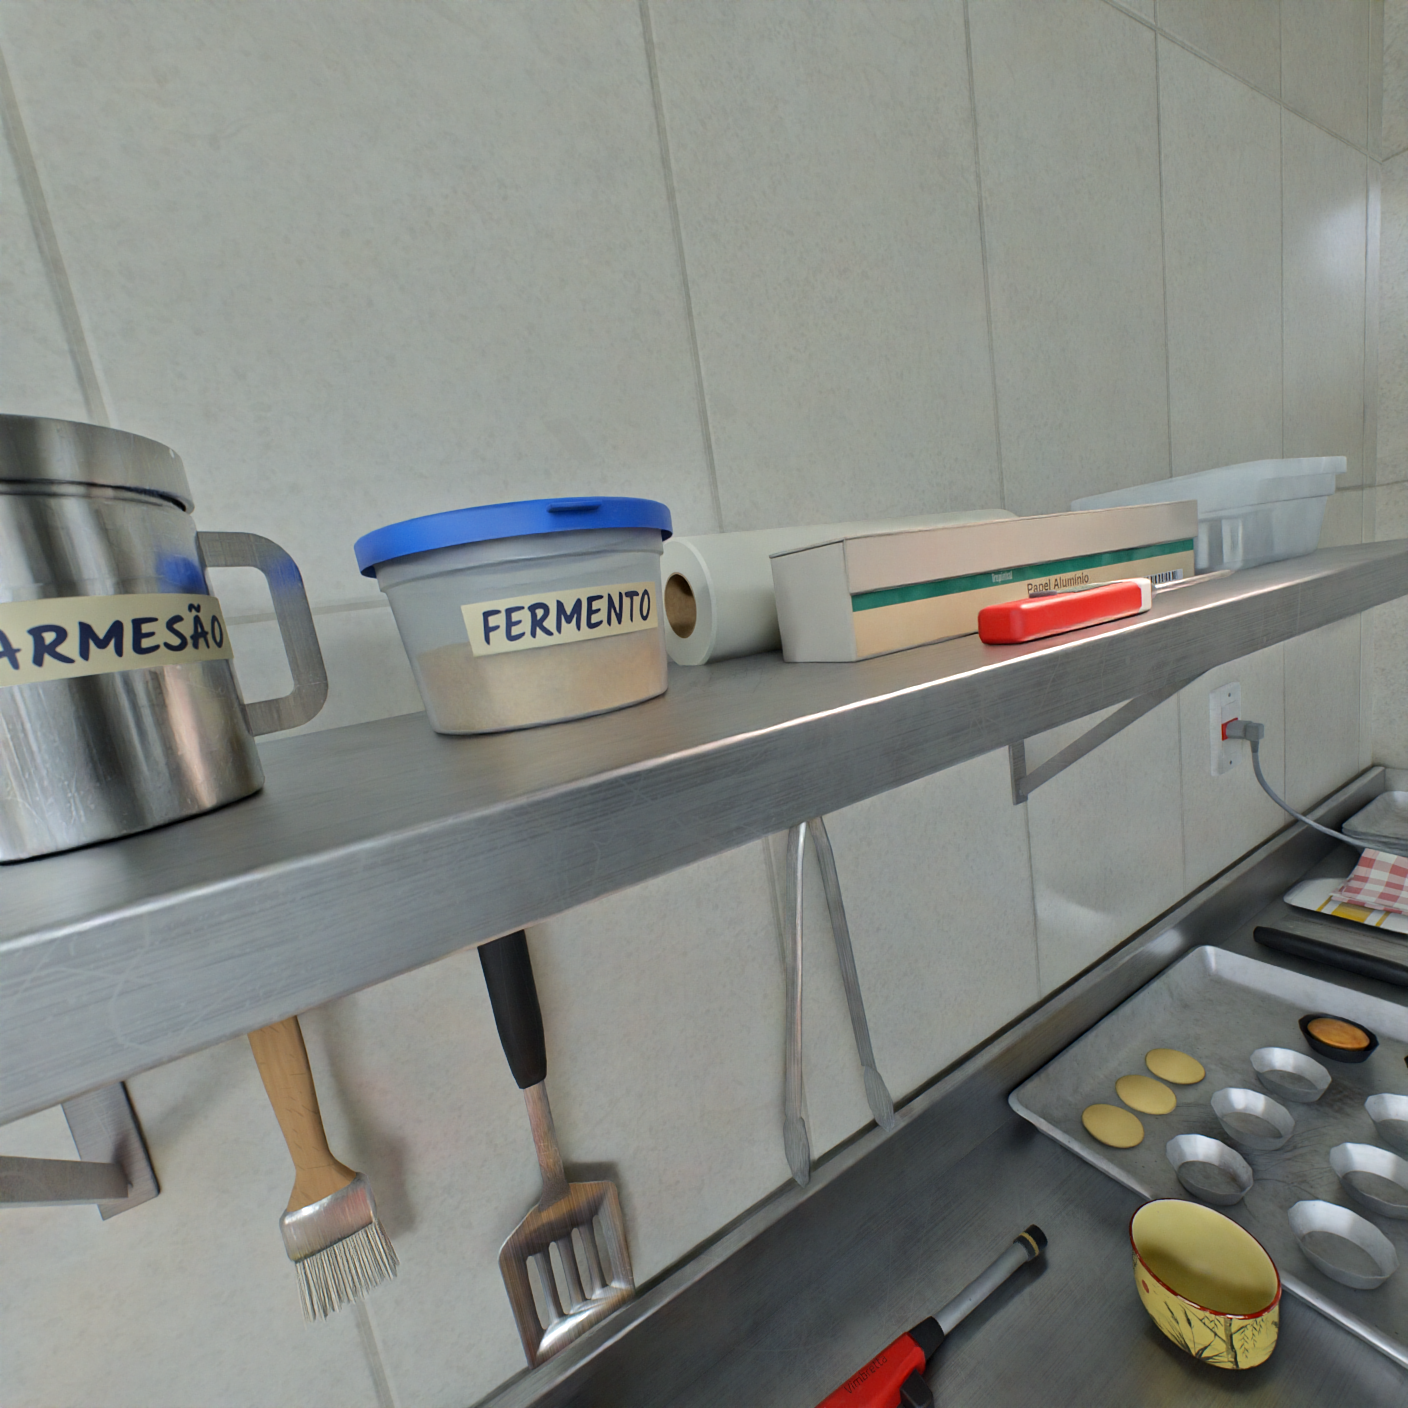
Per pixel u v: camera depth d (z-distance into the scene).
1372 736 1.224
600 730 0.210
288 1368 0.365
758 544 0.391
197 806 0.170
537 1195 0.434
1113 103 0.682
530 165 0.389
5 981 0.101
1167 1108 0.637
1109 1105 0.651
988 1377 0.454
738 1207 0.522
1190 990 0.797
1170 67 0.732
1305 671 1.042
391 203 0.354
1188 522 0.422
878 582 0.286
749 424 0.479
